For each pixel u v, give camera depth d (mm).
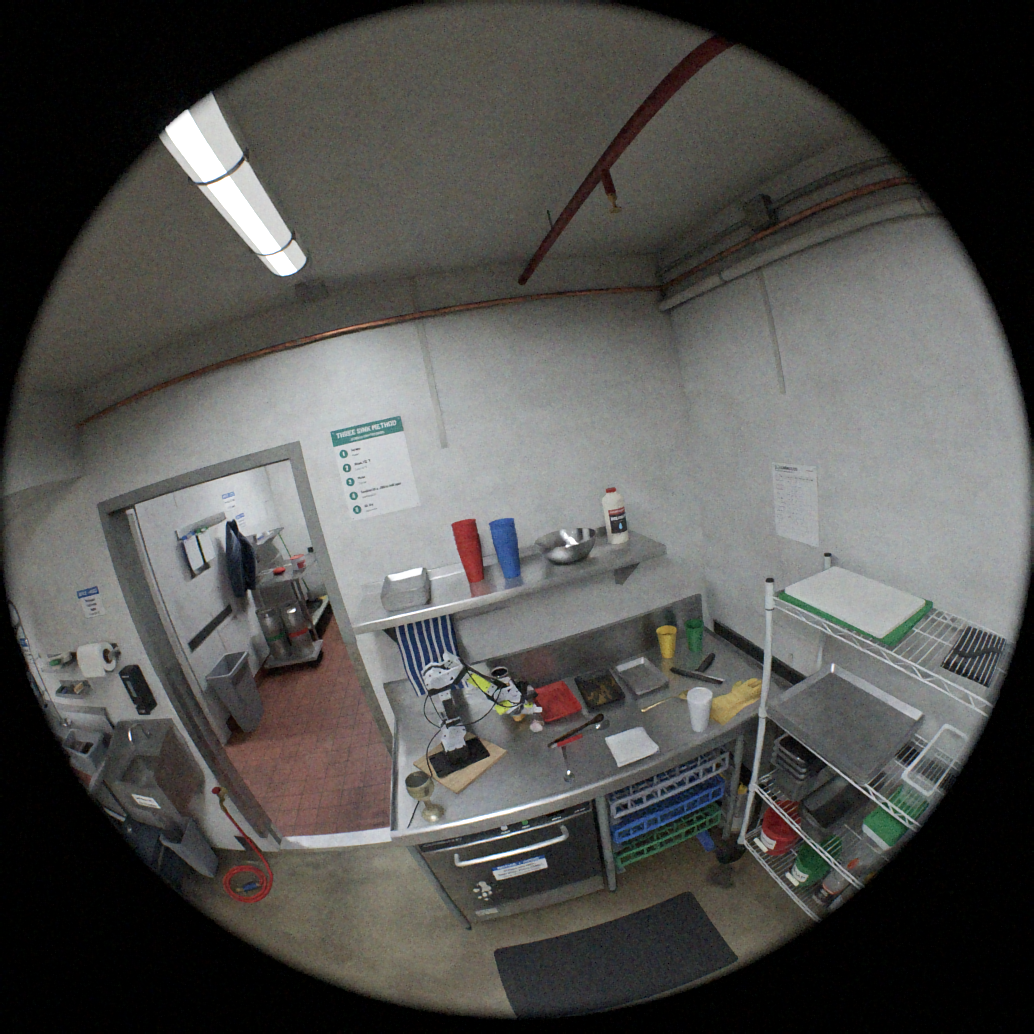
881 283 754
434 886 1202
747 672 1590
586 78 542
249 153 521
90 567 1367
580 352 1705
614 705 1619
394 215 1014
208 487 3811
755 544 1583
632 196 1114
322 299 1464
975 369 543
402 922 1346
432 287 1545
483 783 1321
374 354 1542
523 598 1814
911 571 874
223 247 860
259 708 3257
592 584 1872
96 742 1240
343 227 1001
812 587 1040
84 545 1347
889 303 755
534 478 1745
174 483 1431
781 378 1242
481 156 809
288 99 425
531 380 1683
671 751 1258
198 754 1598
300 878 1577
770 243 1082
